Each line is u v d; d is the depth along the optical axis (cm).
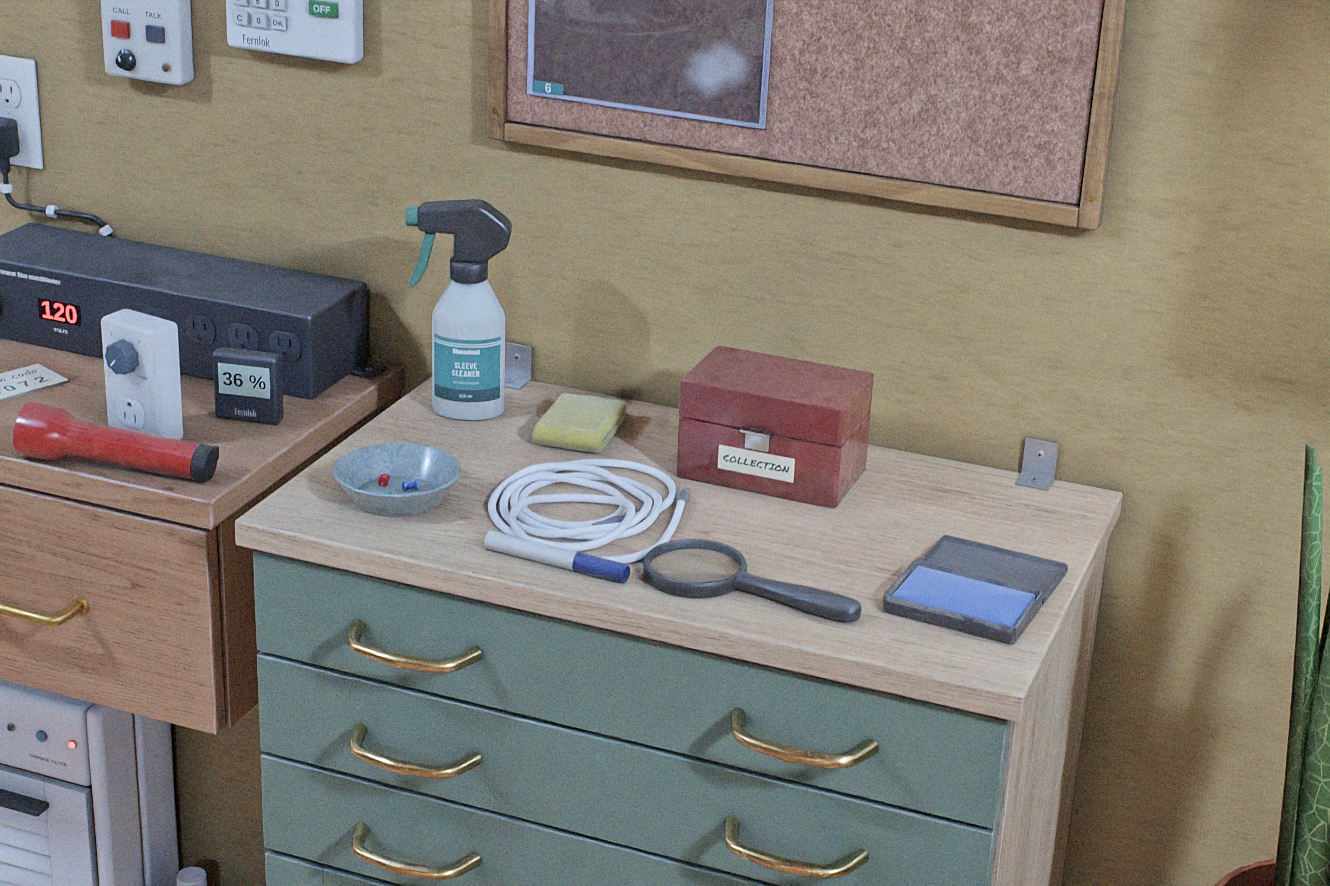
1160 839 208.3
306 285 215.3
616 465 196.7
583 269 208.9
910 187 191.8
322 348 210.7
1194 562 196.8
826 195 197.0
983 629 170.0
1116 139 185.5
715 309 205.3
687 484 194.3
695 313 206.2
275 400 203.8
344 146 213.7
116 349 195.2
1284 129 180.0
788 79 192.9
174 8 212.0
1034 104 185.6
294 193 217.8
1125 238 188.3
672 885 182.0
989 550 183.6
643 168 202.7
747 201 200.1
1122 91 183.8
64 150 226.3
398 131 210.9
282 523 183.9
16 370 214.2
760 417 190.1
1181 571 197.6
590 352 211.9
